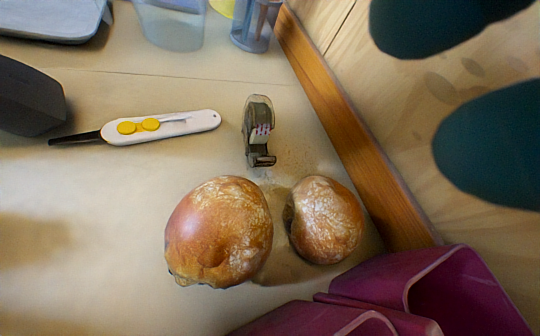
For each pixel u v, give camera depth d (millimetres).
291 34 401
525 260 156
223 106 281
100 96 220
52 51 228
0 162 158
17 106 145
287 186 248
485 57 165
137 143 207
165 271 159
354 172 287
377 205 257
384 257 209
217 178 178
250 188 172
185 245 133
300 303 158
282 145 283
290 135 301
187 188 201
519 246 159
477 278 164
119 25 292
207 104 272
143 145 208
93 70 235
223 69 327
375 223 263
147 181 190
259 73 359
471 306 168
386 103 248
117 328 134
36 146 172
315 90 349
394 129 243
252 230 145
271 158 205
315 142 313
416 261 157
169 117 226
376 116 263
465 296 171
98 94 220
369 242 248
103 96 221
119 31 285
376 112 263
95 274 144
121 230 163
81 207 161
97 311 134
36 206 151
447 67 188
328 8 322
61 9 263
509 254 164
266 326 135
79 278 140
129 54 269
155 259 161
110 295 141
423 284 201
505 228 165
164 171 202
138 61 268
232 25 388
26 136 166
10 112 143
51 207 154
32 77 163
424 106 210
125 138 194
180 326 145
